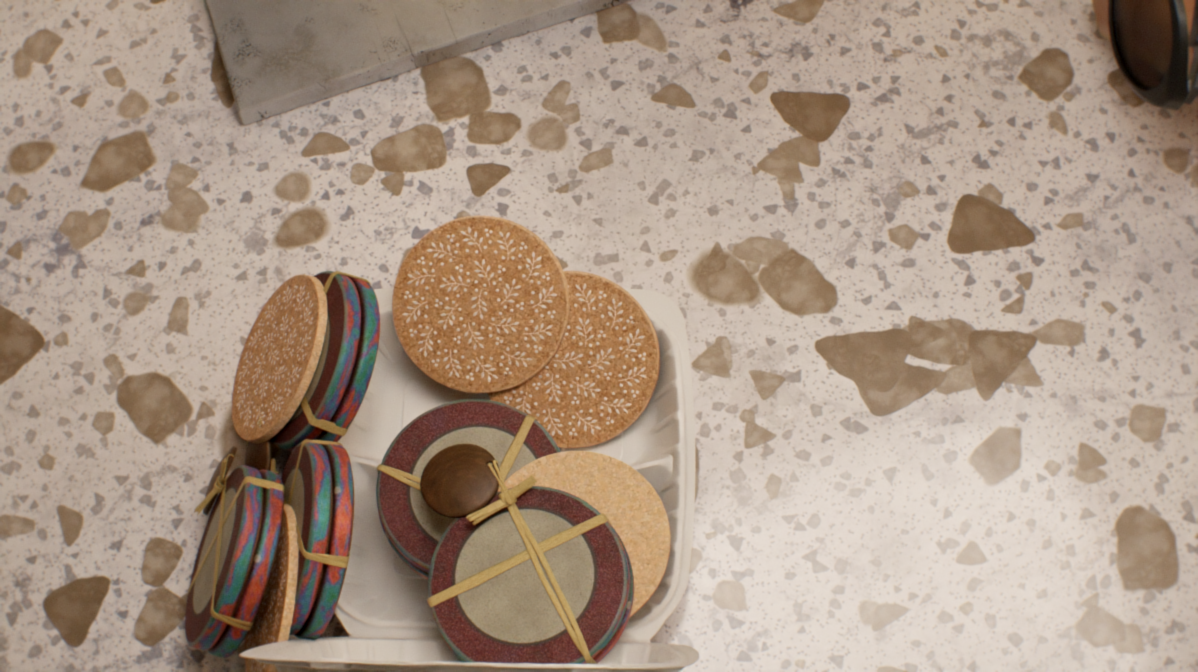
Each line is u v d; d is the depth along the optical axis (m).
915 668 0.973
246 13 1.147
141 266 1.094
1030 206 1.087
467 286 1.025
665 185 1.102
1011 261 1.073
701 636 0.986
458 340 1.027
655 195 1.100
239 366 1.057
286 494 0.963
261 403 1.013
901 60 1.134
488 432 0.987
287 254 1.093
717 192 1.099
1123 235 1.077
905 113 1.117
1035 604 0.985
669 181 1.103
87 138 1.134
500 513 0.938
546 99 1.131
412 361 1.060
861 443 1.029
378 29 1.137
